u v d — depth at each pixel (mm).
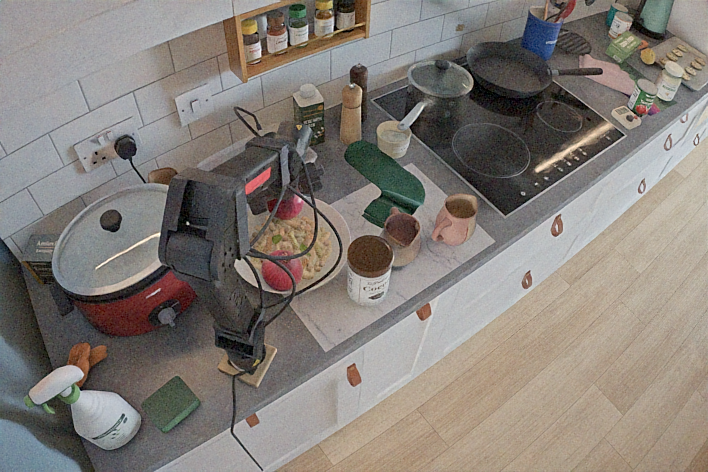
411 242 972
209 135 1170
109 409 720
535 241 1466
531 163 1255
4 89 483
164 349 928
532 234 1355
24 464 567
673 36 1841
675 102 1507
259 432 1153
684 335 1972
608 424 1740
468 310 1488
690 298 2091
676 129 1779
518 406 1794
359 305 1003
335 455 1675
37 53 484
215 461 1121
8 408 624
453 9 1360
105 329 887
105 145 983
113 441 770
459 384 1847
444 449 1696
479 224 1136
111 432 746
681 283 2141
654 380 1846
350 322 980
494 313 1792
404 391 1827
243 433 1064
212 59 1018
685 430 1705
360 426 1743
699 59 1705
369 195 1173
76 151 942
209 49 994
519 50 1520
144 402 830
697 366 1878
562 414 1772
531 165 1251
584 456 1668
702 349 1928
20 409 669
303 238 1054
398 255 999
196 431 837
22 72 486
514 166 1245
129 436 801
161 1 546
